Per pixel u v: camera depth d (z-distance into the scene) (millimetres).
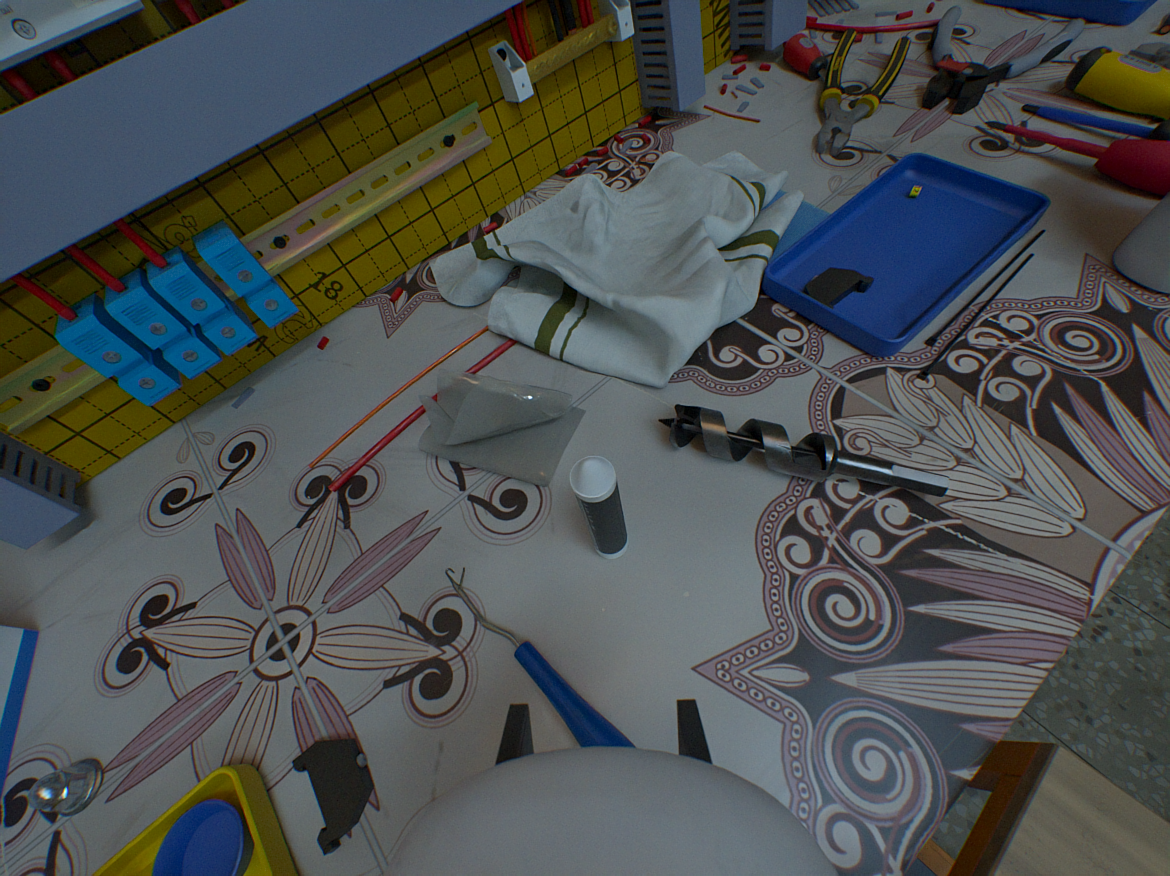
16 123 258
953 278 369
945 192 416
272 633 317
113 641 332
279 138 373
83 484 410
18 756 303
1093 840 259
